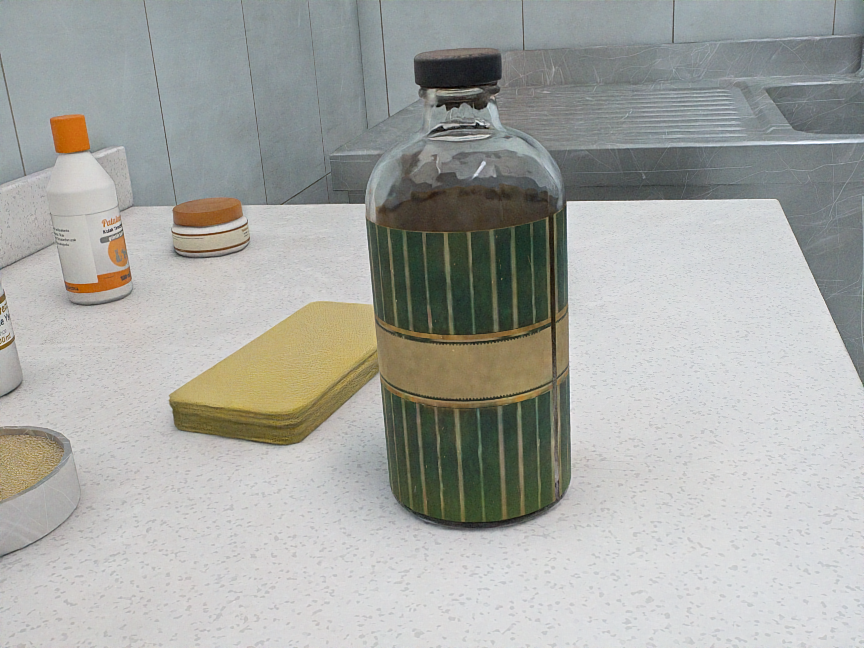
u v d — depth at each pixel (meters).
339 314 0.556
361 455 0.431
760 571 0.332
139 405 0.498
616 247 0.713
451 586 0.336
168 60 1.056
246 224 0.775
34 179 0.802
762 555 0.341
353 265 0.713
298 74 1.434
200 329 0.602
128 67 0.977
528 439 0.357
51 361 0.566
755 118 1.251
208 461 0.435
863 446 0.410
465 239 0.326
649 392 0.474
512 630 0.311
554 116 1.361
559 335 0.357
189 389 0.470
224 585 0.345
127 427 0.474
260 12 1.295
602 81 1.641
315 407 0.455
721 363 0.501
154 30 1.026
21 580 0.356
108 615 0.333
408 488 0.374
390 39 1.712
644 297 0.605
